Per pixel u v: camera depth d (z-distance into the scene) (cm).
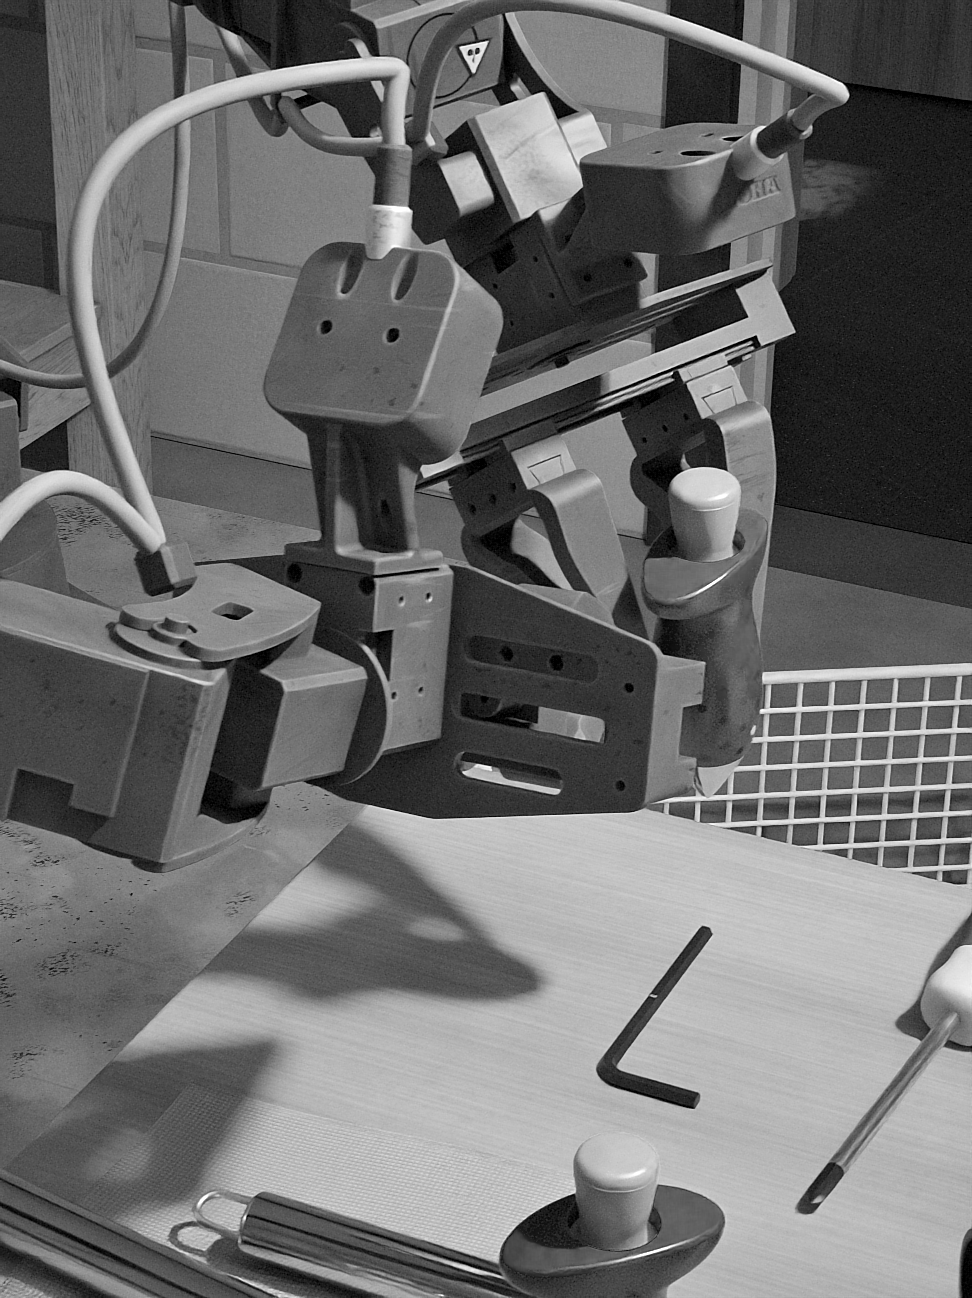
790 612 304.4
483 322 74.5
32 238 336.3
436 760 77.7
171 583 71.6
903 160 432.3
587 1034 98.4
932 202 416.3
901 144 438.8
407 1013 99.3
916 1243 89.2
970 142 440.1
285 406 74.4
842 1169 91.0
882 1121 93.1
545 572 91.8
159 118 70.4
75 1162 92.0
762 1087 96.0
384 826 109.9
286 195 320.0
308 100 96.3
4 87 329.6
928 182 423.9
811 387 356.8
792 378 359.2
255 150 319.3
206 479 330.6
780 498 328.8
